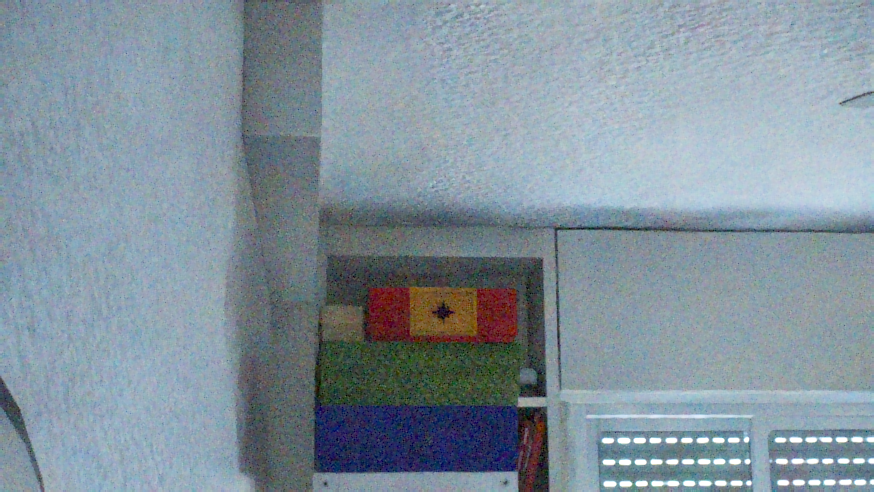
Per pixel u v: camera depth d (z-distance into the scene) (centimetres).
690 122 227.2
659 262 306.9
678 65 198.7
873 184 270.7
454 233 303.4
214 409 126.0
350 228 301.2
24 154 41.7
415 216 295.0
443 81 204.8
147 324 73.5
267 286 274.6
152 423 76.4
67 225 49.1
